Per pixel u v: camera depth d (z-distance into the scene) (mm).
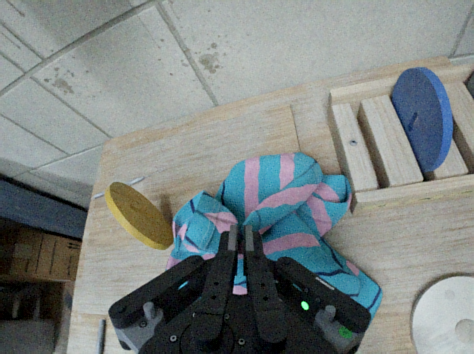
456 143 220
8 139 438
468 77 221
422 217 236
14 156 499
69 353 303
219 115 384
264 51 313
